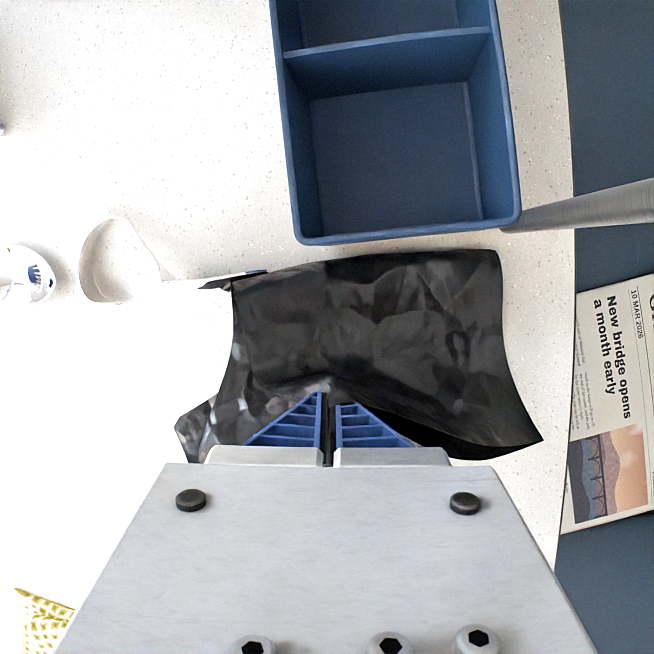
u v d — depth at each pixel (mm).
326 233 254
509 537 81
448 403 232
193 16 250
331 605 68
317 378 191
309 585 72
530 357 253
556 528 265
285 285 229
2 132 274
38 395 304
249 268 268
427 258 236
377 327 240
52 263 286
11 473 319
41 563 329
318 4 236
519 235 244
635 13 450
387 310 238
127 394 292
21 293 288
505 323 252
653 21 448
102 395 295
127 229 275
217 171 262
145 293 280
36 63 268
